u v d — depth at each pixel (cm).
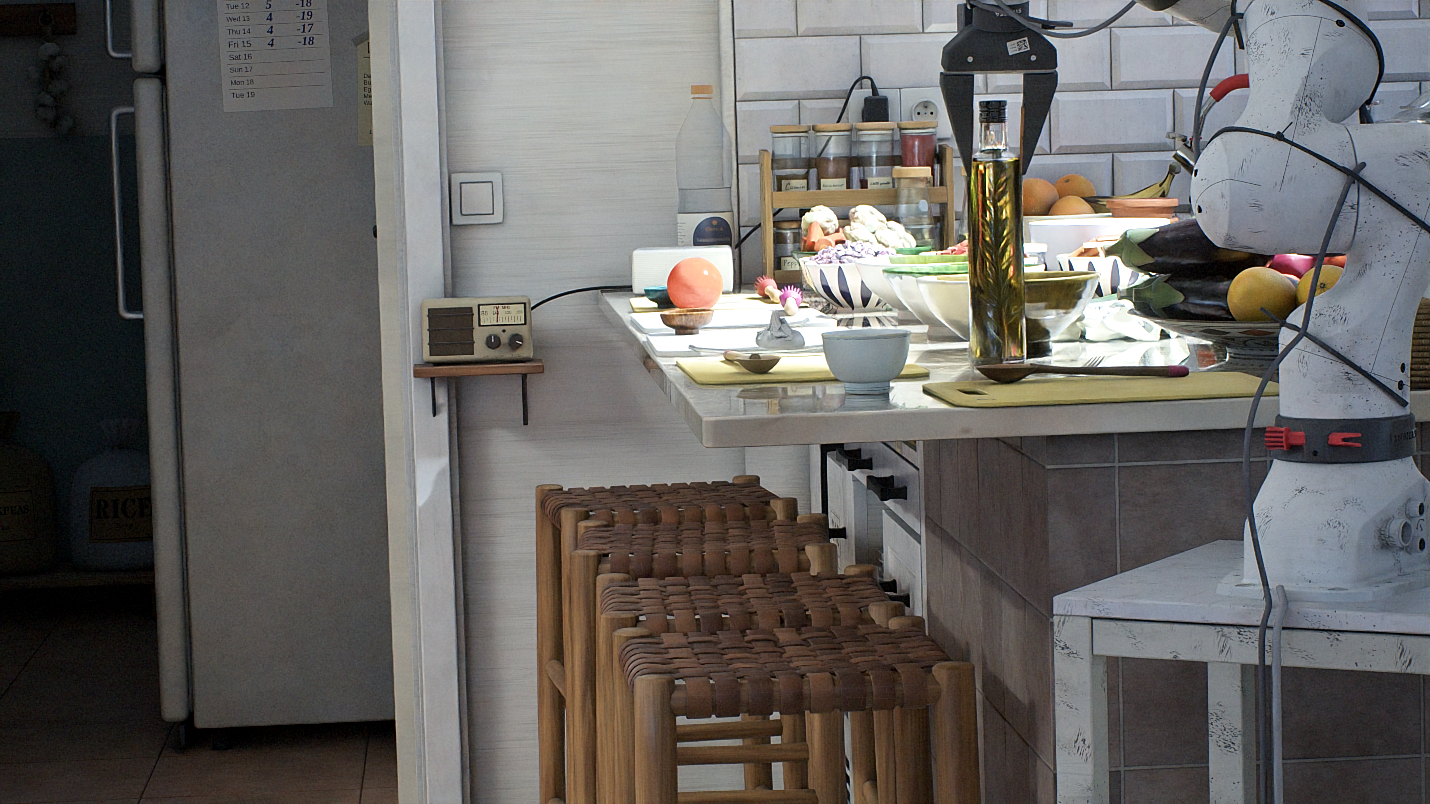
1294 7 299.5
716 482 516.3
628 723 370.2
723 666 350.6
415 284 546.6
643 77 551.3
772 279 504.9
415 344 547.4
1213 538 332.1
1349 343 290.2
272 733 695.0
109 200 884.2
